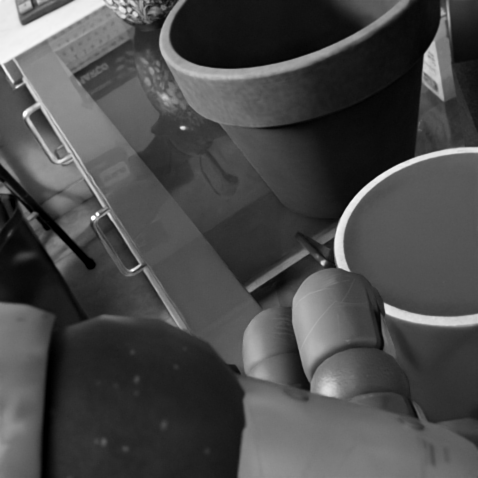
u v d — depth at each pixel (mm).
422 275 224
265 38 412
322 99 308
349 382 94
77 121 594
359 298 104
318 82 301
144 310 1788
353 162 353
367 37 293
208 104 332
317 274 110
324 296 105
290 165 357
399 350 226
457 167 252
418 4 303
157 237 450
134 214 476
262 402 53
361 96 311
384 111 335
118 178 513
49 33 729
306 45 418
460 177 248
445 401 235
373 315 103
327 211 388
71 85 645
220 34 397
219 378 51
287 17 410
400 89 333
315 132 332
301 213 401
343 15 403
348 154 348
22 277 1407
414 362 226
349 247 241
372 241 241
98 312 1842
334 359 98
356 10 397
